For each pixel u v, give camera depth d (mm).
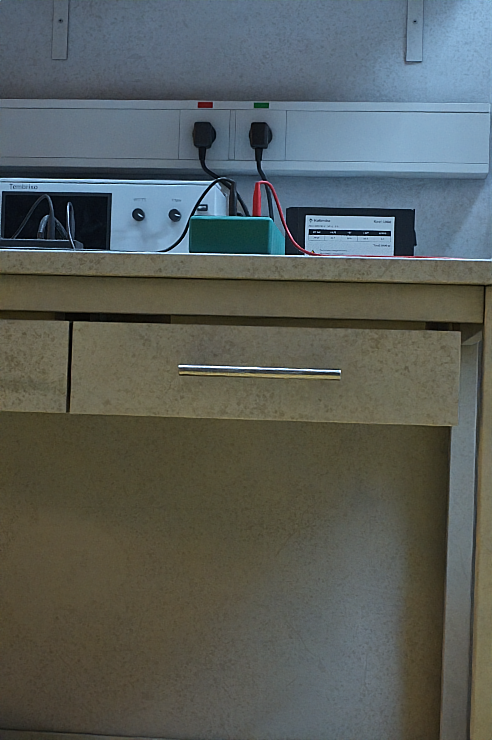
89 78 2204
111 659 2181
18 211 2010
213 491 2169
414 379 1397
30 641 2196
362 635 2140
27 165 2149
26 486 2202
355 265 1394
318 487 2152
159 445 2180
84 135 2141
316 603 2148
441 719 2064
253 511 2162
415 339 1398
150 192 1992
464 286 1401
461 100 2140
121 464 2186
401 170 2086
